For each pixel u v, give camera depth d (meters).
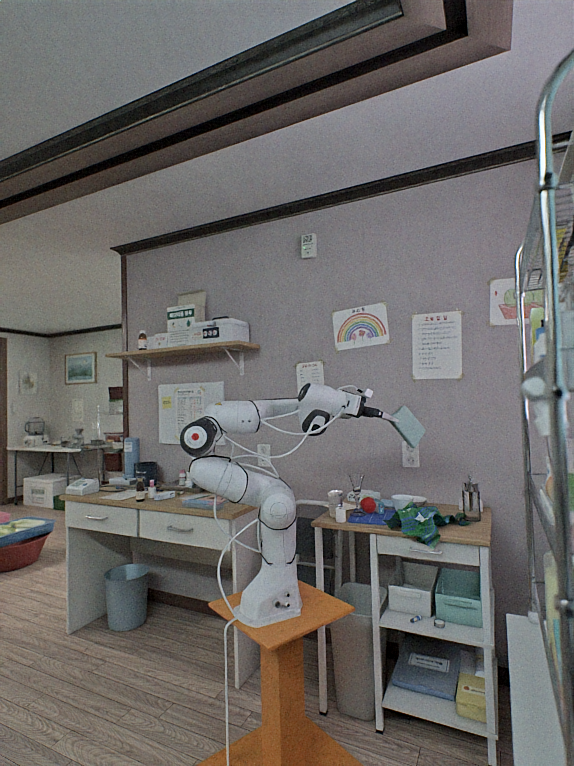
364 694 1.593
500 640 1.781
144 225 2.433
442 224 1.917
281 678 1.301
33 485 5.253
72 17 1.178
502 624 1.779
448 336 1.894
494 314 1.815
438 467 1.903
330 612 1.315
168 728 1.584
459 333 1.874
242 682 1.818
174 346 2.396
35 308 4.386
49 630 2.304
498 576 1.789
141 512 2.025
